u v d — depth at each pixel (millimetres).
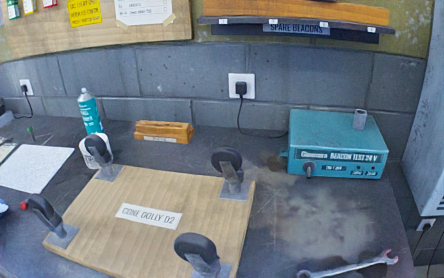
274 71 862
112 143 942
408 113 818
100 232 568
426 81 714
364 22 619
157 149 897
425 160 705
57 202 681
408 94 782
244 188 681
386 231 542
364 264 472
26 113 1235
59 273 482
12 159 863
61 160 853
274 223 610
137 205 645
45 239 535
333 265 492
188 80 943
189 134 923
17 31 956
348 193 668
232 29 806
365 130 741
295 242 557
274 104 923
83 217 606
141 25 848
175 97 991
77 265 507
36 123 1125
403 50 716
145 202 655
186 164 822
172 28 834
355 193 665
